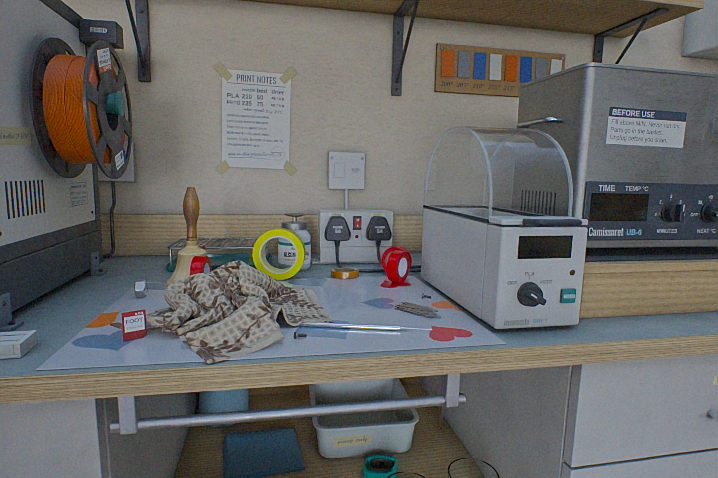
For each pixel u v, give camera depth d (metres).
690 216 0.663
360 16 1.010
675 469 0.604
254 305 0.508
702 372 0.588
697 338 0.550
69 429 0.438
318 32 0.997
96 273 0.781
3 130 0.523
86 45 0.758
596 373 0.553
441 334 0.529
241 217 1.003
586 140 0.614
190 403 0.942
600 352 0.524
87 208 0.767
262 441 0.867
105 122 0.642
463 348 0.492
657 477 0.599
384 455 0.812
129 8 0.831
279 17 0.977
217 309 0.532
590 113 0.609
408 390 1.104
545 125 0.691
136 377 0.423
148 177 0.972
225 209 1.014
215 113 0.980
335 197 1.059
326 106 1.024
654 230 0.653
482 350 0.492
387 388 1.034
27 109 0.576
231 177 1.006
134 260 0.920
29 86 0.560
